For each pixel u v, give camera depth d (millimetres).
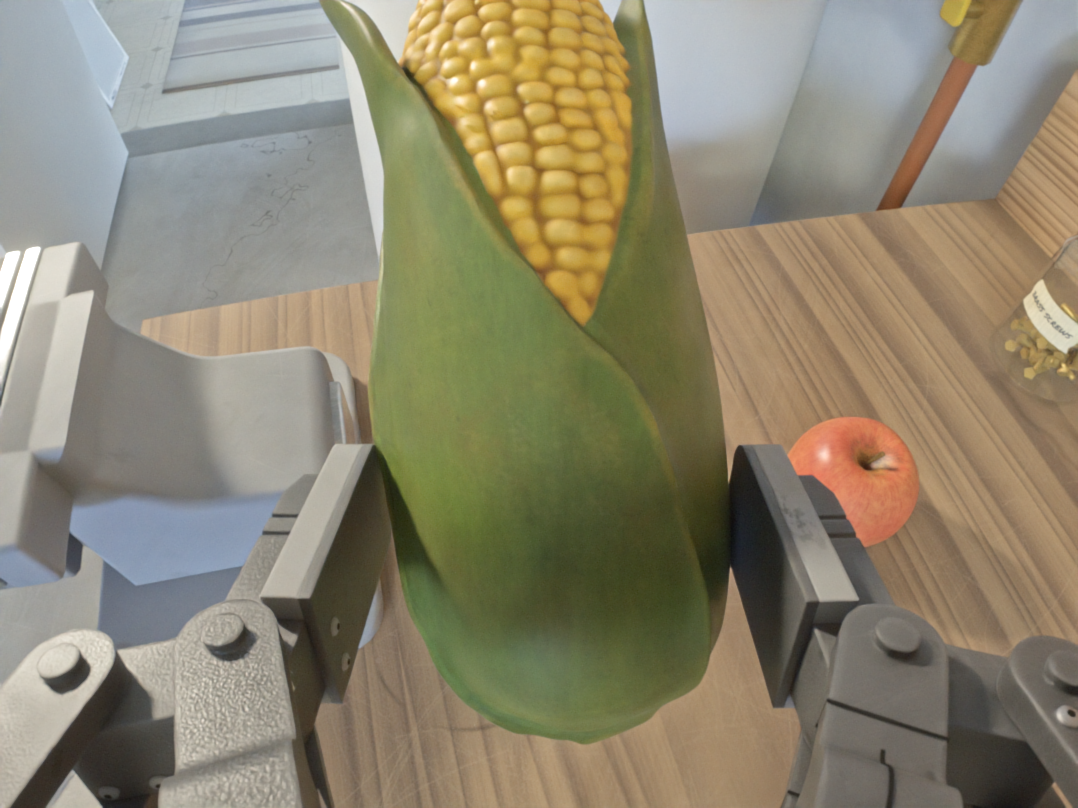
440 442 94
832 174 777
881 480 286
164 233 1767
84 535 238
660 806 255
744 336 407
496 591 94
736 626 301
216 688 67
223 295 1634
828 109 757
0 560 182
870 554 324
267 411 275
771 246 459
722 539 103
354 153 2006
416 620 108
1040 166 465
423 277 94
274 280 1670
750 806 255
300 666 80
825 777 52
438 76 97
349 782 256
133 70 2312
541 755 266
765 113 629
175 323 396
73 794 73
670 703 280
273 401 278
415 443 99
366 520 105
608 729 110
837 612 78
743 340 405
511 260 87
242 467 257
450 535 96
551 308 86
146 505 233
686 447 95
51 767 59
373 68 97
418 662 286
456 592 98
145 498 231
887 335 414
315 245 1752
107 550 251
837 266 450
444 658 108
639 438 88
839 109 739
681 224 102
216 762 56
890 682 66
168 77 2267
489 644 96
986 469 356
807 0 545
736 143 632
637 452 88
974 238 479
